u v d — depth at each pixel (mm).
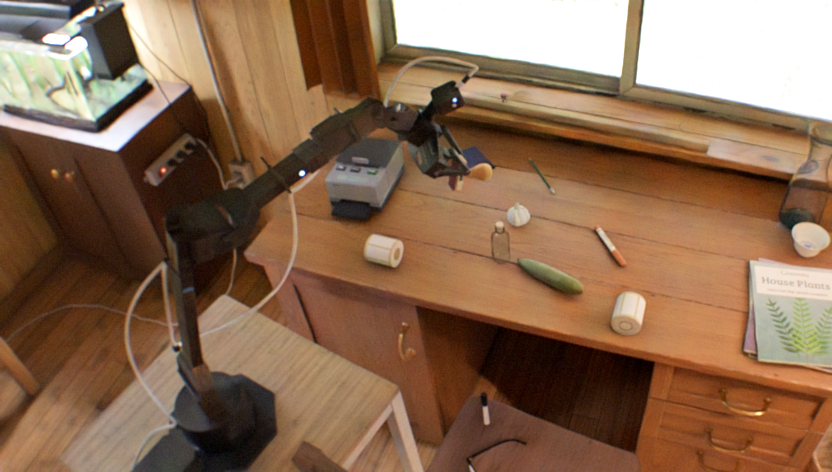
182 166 2059
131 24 1945
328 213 1559
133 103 1925
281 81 1953
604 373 2153
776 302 1397
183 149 2007
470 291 1404
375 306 1503
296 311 1598
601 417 2033
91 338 2107
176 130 1996
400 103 1071
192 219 893
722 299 1418
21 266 2166
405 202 1599
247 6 1796
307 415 1147
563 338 1348
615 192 1660
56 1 1707
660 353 1309
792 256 1522
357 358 1681
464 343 1857
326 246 1479
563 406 2055
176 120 1986
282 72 1928
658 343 1326
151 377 1173
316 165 986
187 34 1918
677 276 1462
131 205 1928
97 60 1706
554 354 2199
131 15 1920
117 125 1836
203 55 1959
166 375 1180
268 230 1507
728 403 1401
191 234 859
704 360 1299
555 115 1718
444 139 1791
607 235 1547
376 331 1571
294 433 1118
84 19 1683
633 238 1543
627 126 1686
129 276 2239
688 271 1474
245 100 2043
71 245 2242
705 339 1338
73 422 1858
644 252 1512
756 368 1289
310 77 1795
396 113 1047
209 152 2095
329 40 1712
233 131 2137
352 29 1655
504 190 1647
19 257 2151
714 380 1372
